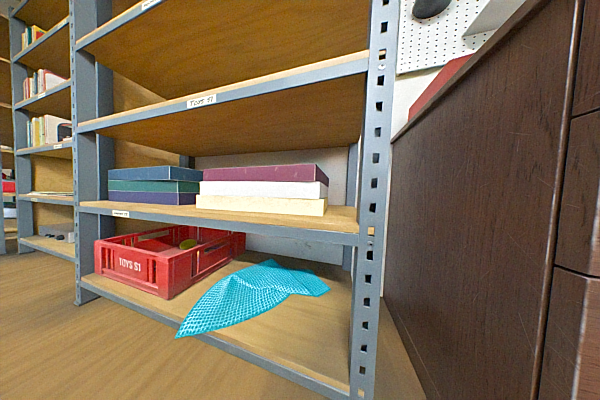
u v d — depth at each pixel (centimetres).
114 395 25.0
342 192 54.1
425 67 43.6
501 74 16.2
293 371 22.7
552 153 12.0
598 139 9.9
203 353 31.7
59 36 60.3
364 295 19.1
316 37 37.2
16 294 47.7
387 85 17.7
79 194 42.6
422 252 29.0
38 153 75.8
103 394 25.1
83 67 42.2
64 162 87.6
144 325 37.9
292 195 27.6
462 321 19.4
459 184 21.0
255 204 29.8
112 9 50.9
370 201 18.6
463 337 19.1
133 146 57.9
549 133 12.2
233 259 57.2
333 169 54.9
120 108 54.0
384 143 18.0
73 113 41.9
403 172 39.4
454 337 20.5
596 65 10.2
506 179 15.1
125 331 36.2
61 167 86.7
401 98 47.6
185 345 33.3
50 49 66.1
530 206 13.2
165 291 34.6
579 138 10.7
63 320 38.8
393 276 42.4
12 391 25.2
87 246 44.4
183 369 28.8
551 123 12.1
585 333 10.1
